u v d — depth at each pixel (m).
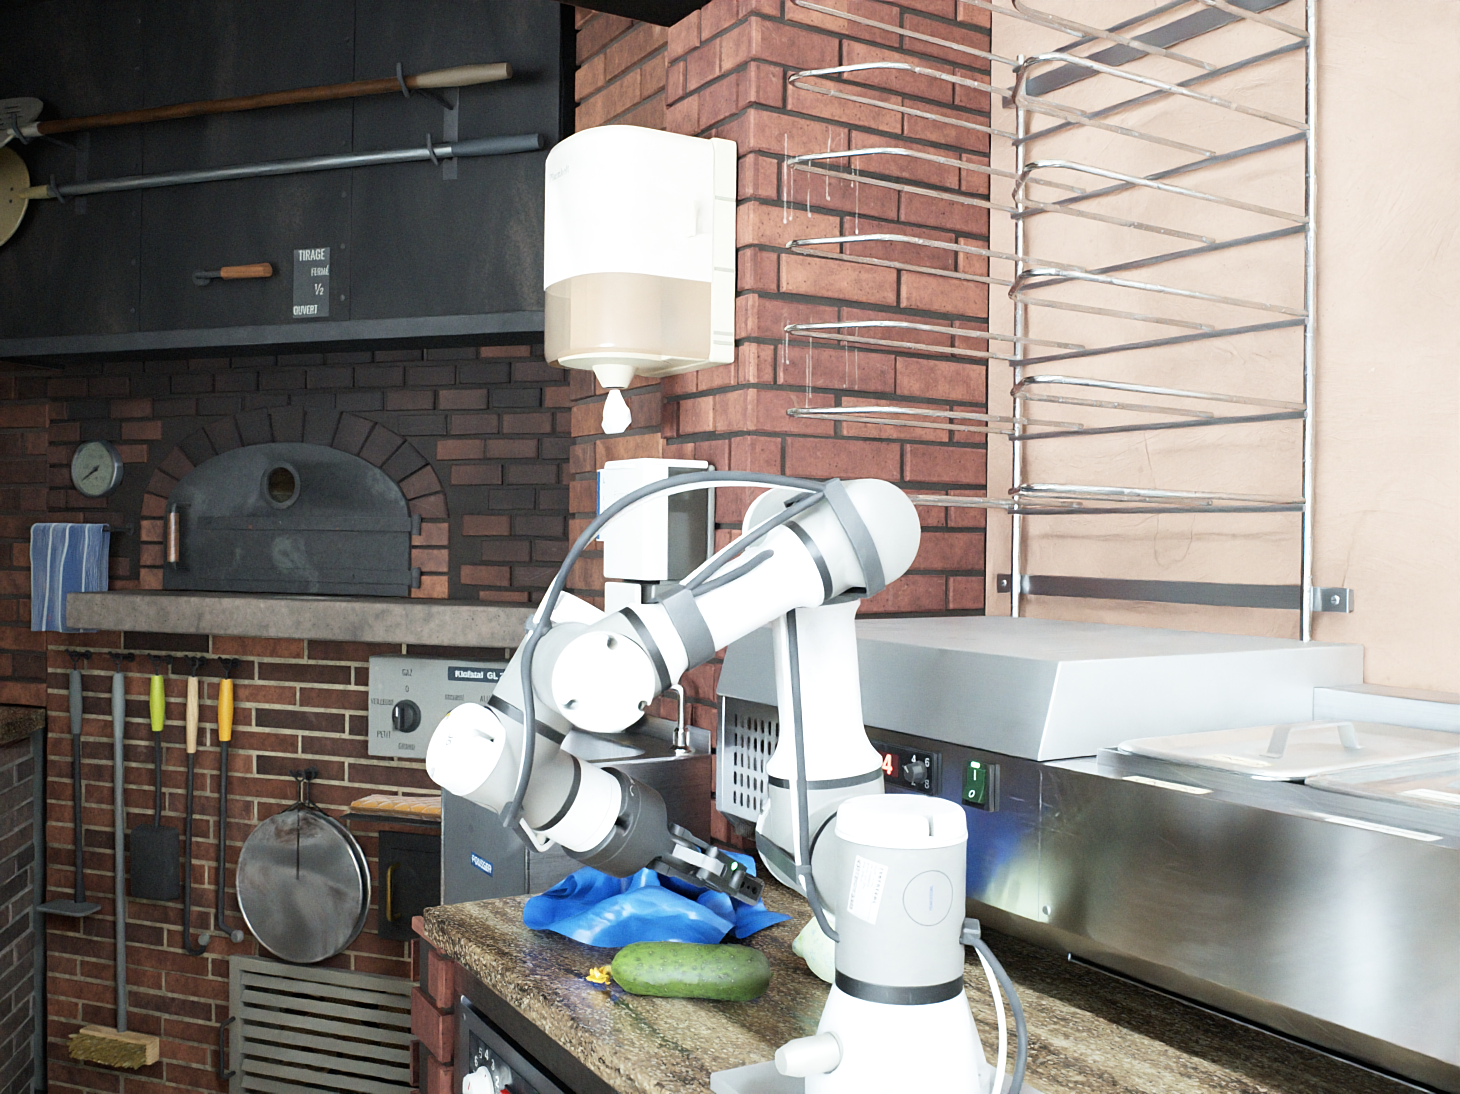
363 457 2.556
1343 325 1.404
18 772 2.750
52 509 2.820
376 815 2.409
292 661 2.620
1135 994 1.177
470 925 1.366
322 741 2.592
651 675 0.845
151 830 2.657
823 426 1.735
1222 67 1.493
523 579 2.445
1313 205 1.405
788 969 1.239
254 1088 2.623
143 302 2.441
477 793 0.932
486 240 2.208
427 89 2.245
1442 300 1.310
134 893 2.666
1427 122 1.323
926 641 1.350
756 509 1.037
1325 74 1.422
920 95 1.814
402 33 2.261
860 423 1.766
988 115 1.885
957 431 1.854
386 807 2.388
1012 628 1.566
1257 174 1.496
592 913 1.266
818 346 1.737
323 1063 2.571
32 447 2.828
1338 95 1.408
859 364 1.761
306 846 2.544
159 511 2.716
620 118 2.004
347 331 2.290
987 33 1.883
